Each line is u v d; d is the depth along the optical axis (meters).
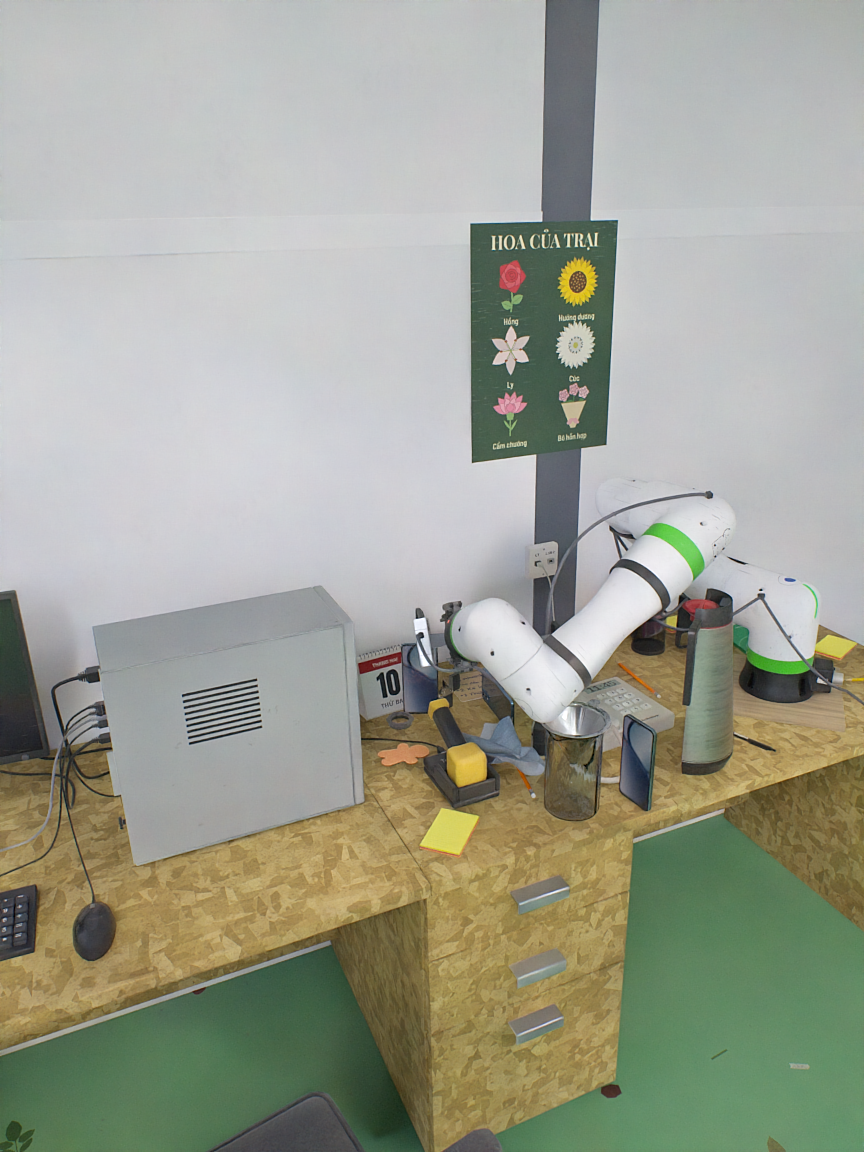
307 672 1.476
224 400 1.734
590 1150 1.781
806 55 2.006
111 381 1.638
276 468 1.822
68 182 1.507
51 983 1.251
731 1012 2.083
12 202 1.484
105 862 1.488
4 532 1.650
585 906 1.641
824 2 1.980
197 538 1.803
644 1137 1.804
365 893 1.406
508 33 1.722
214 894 1.411
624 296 2.021
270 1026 2.074
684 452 2.242
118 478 1.701
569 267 1.933
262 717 1.469
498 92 1.752
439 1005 1.565
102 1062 1.994
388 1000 1.809
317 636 1.461
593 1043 1.785
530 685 1.457
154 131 1.533
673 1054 1.981
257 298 1.695
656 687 2.003
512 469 2.053
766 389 2.283
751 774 1.683
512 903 1.555
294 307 1.729
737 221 2.071
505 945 1.584
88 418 1.643
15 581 1.687
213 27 1.518
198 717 1.421
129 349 1.633
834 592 2.651
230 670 1.417
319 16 1.578
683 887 2.475
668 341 2.111
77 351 1.599
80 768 1.750
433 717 1.700
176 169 1.567
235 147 1.593
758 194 2.077
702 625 1.584
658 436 2.192
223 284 1.662
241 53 1.548
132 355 1.638
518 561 2.145
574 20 1.759
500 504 2.071
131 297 1.605
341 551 1.944
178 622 1.489
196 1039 2.045
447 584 2.085
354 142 1.673
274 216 1.653
